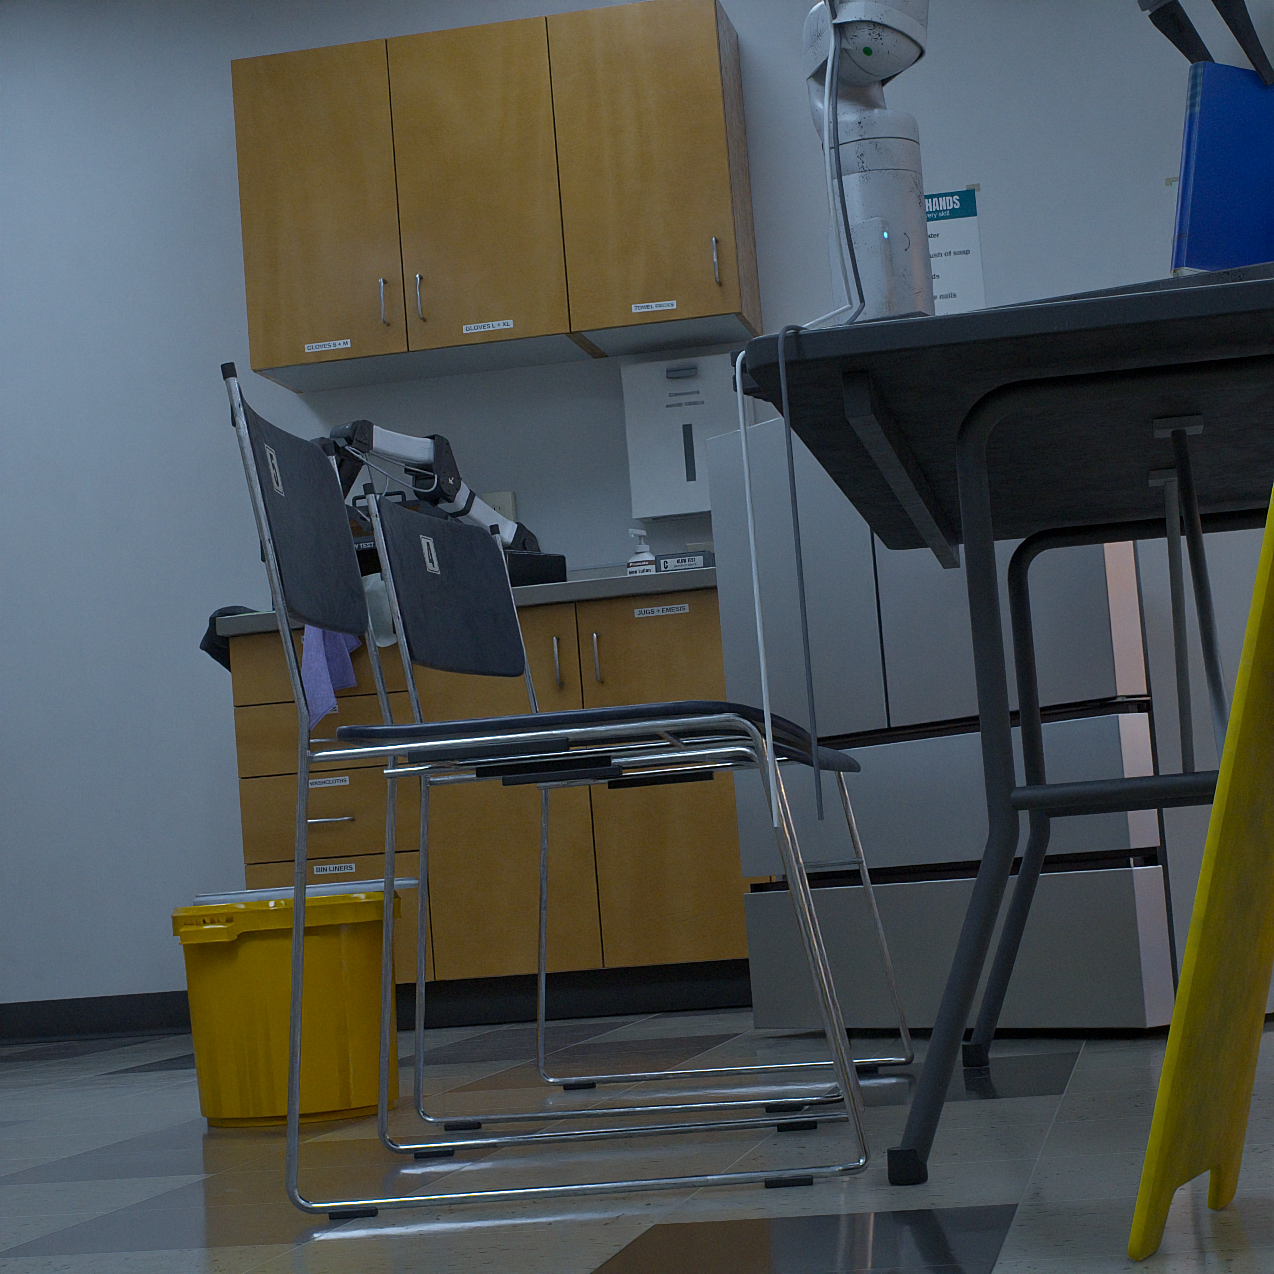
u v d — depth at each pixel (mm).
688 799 5519
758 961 4492
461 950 5588
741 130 6124
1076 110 6059
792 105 6183
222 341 6408
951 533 3536
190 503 6396
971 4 6120
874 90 2603
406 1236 2295
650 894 5521
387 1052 2967
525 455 6248
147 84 6489
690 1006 5566
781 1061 3949
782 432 4414
